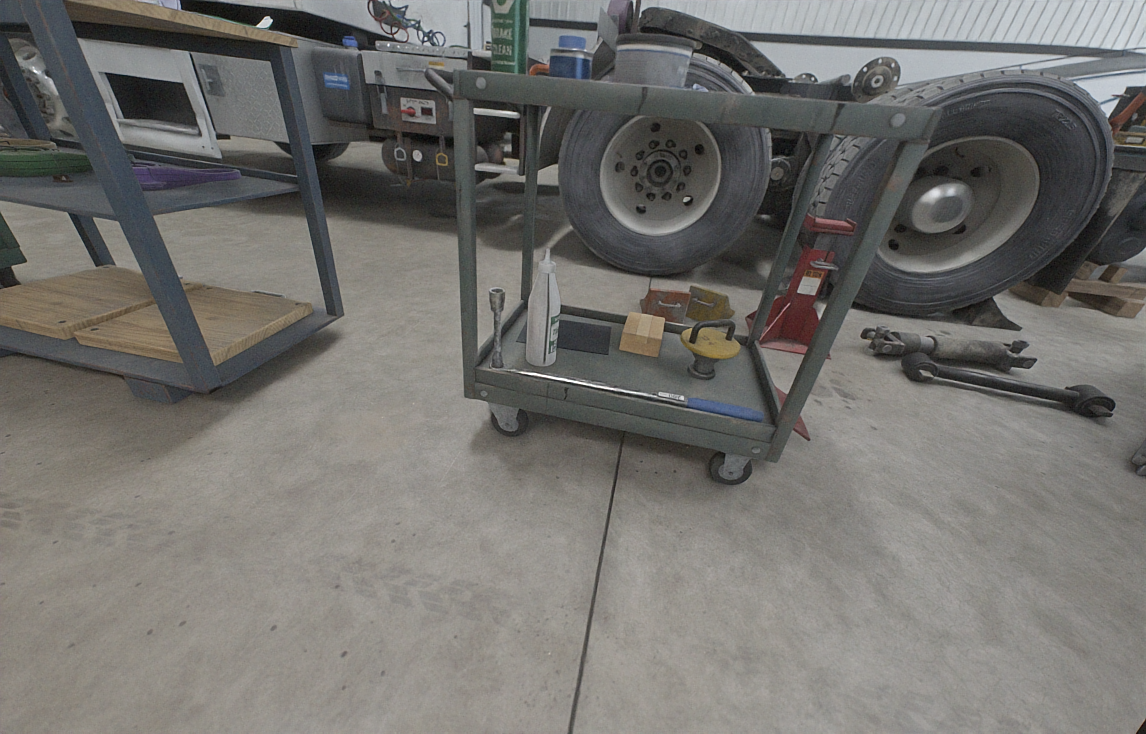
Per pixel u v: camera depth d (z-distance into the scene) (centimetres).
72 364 126.7
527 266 133.4
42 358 128.0
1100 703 72.0
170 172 109.1
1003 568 93.3
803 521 99.1
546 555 86.1
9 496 88.0
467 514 93.0
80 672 64.0
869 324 207.2
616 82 74.3
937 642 78.2
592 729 62.6
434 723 61.7
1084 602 88.1
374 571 80.1
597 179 220.8
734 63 301.7
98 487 91.3
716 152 203.7
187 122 275.6
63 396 114.6
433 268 222.1
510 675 67.5
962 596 86.6
